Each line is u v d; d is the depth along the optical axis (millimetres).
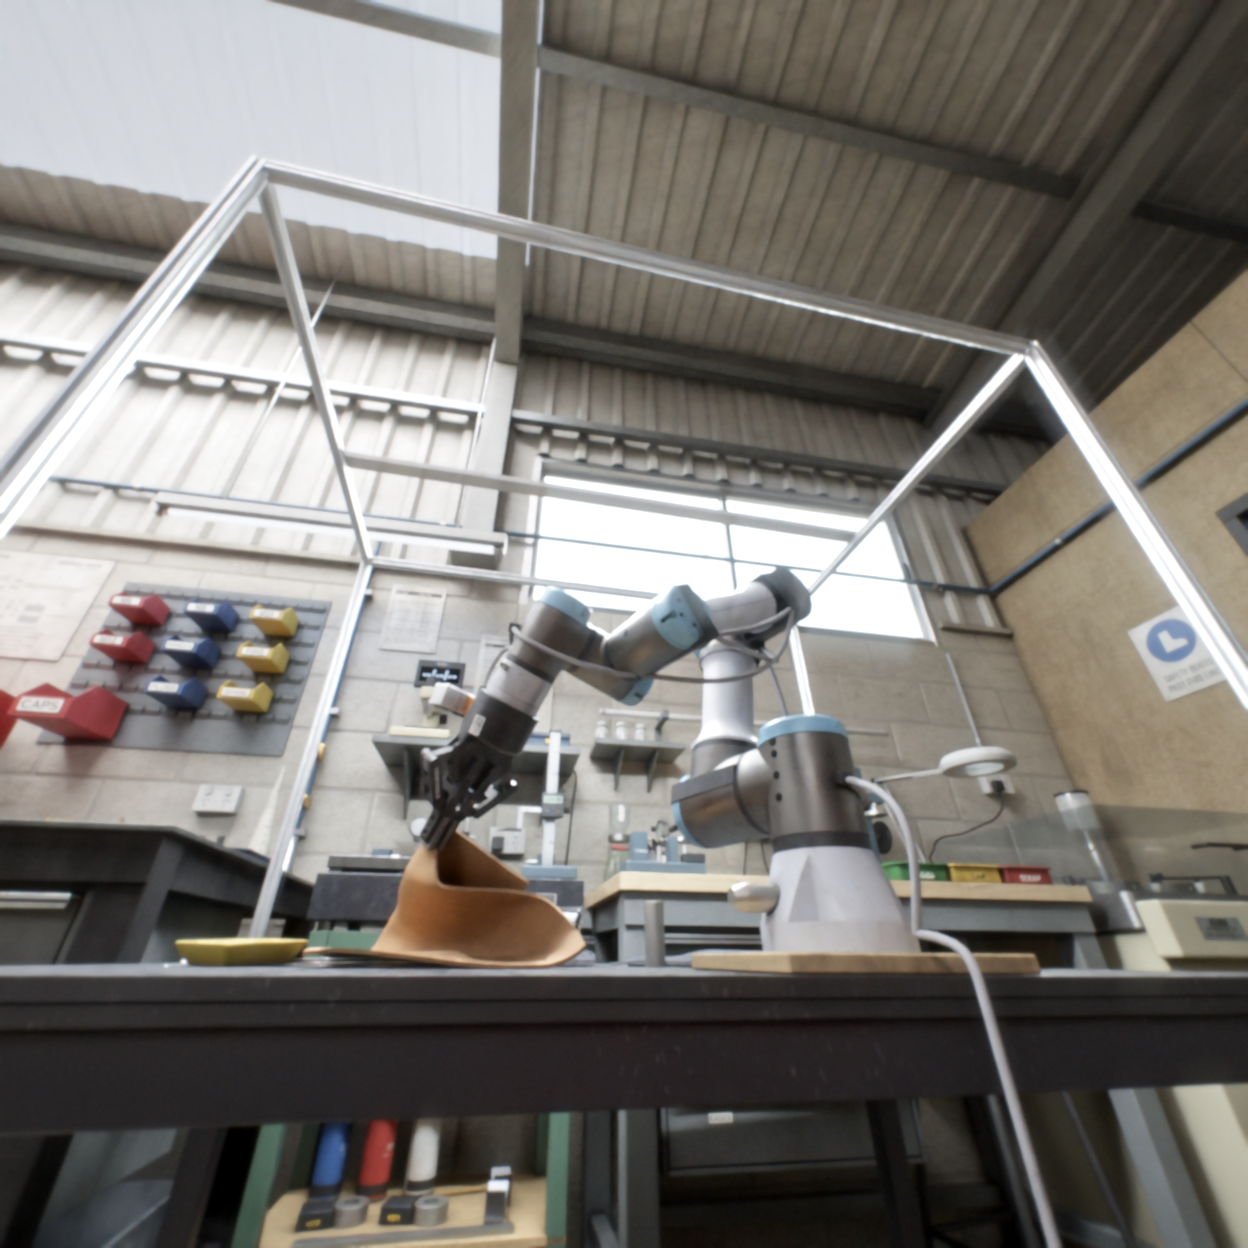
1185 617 2000
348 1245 1013
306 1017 299
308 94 2420
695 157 2616
